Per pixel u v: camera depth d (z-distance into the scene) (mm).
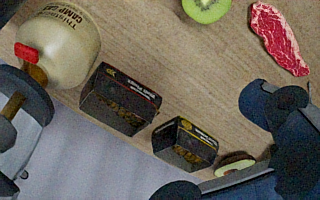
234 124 378
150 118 331
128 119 379
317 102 316
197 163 414
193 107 370
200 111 373
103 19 309
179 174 518
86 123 463
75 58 267
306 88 305
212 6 227
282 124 58
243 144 407
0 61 424
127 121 385
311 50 268
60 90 413
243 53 296
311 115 51
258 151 415
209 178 508
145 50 325
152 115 336
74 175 380
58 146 385
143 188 445
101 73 331
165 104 378
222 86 335
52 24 256
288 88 66
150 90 361
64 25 262
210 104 360
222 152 433
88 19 296
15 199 149
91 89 316
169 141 362
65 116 442
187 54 315
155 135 400
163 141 374
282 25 251
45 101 213
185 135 365
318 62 275
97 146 439
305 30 255
